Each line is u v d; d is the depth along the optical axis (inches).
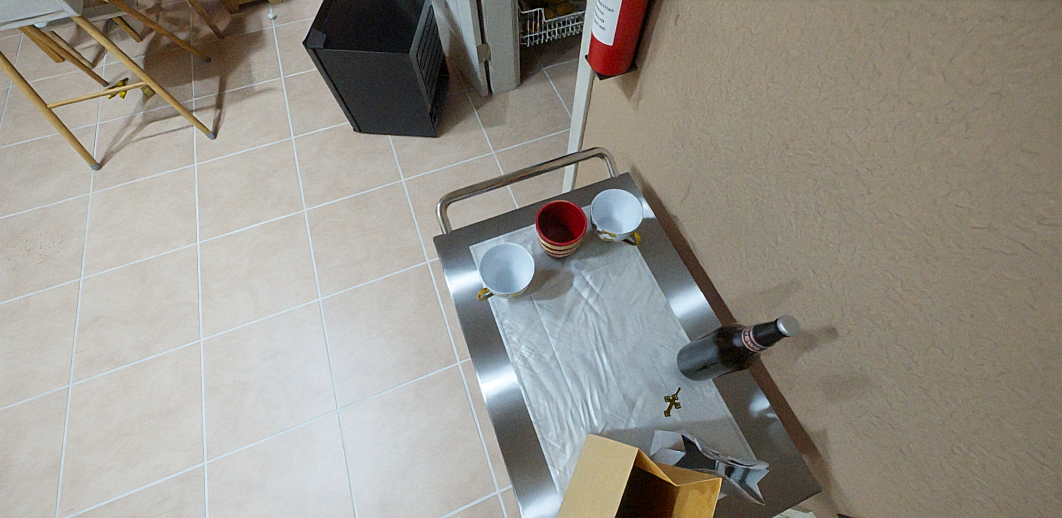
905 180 14.08
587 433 21.29
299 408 53.02
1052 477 12.95
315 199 67.35
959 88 11.85
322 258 62.59
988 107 11.39
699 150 24.37
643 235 26.59
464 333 23.64
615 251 26.02
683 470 13.82
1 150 71.35
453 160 71.16
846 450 21.24
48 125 73.96
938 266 14.02
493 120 75.34
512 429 21.38
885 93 13.75
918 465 17.45
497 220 27.01
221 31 83.76
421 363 55.69
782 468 20.67
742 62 19.05
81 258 62.27
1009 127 11.12
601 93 34.34
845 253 17.31
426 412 52.92
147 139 72.70
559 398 22.05
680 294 24.79
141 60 81.68
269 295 59.86
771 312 23.17
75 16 55.05
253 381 54.47
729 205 23.47
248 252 62.94
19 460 50.11
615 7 22.55
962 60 11.58
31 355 55.75
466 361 55.86
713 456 17.25
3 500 48.25
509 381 22.45
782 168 18.95
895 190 14.51
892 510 19.67
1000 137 11.37
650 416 21.68
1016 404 13.21
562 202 23.83
